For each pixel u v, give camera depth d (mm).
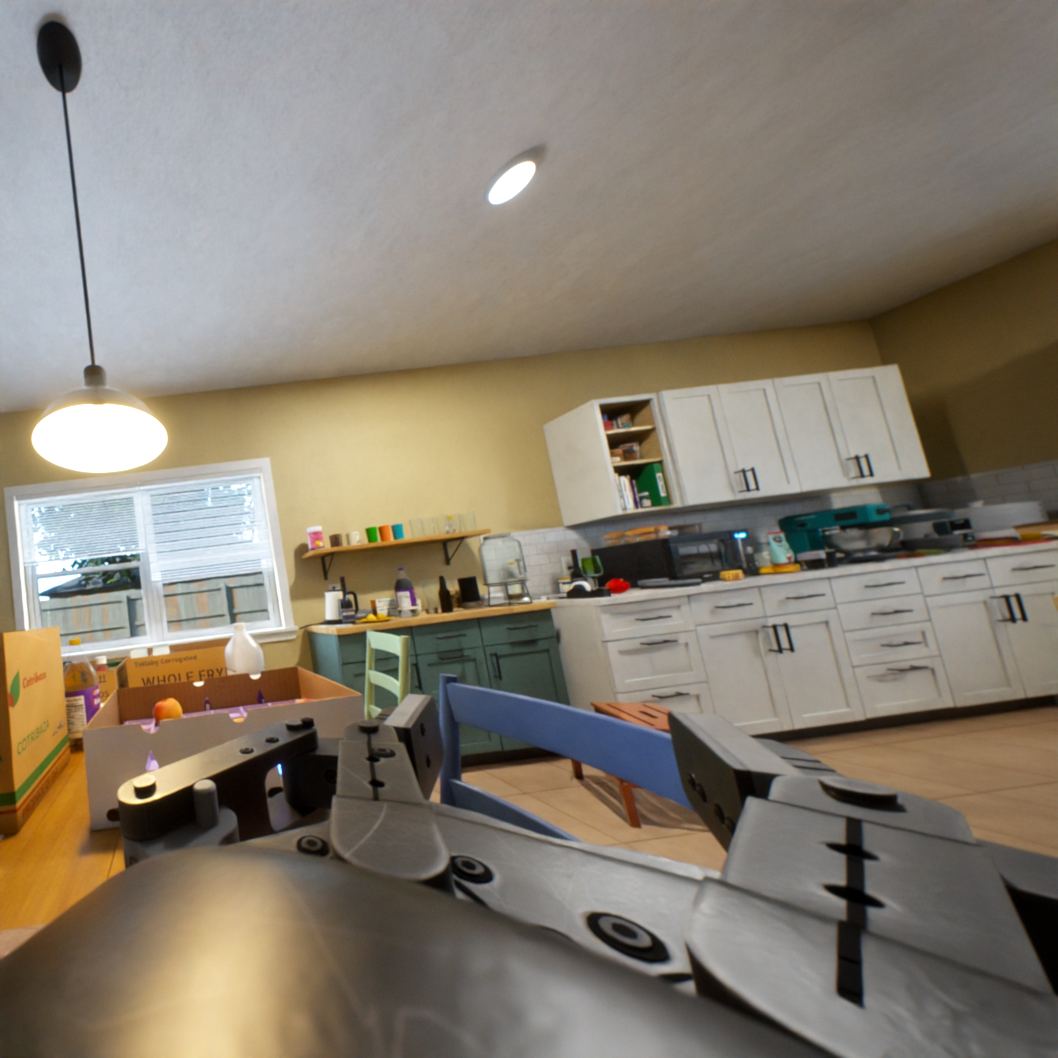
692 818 1427
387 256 1690
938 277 2310
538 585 2470
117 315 1833
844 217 1783
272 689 929
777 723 1805
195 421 2541
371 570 2472
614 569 2278
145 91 1064
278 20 964
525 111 1219
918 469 2232
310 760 92
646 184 1507
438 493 2522
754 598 1855
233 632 2478
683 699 1816
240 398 2559
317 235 1551
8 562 2444
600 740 389
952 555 1869
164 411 2544
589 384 2601
